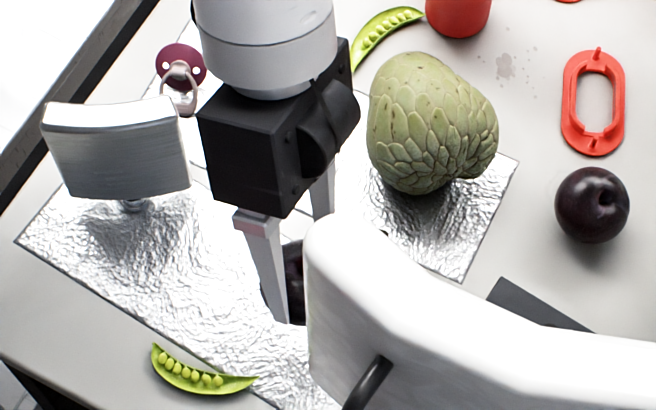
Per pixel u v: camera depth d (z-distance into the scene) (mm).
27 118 1156
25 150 1187
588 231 930
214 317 920
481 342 556
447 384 587
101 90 976
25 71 1172
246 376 899
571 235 941
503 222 969
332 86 703
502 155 989
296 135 681
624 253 969
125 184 899
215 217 947
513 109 1004
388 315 558
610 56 1026
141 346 907
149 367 902
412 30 1021
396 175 908
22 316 907
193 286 926
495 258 957
